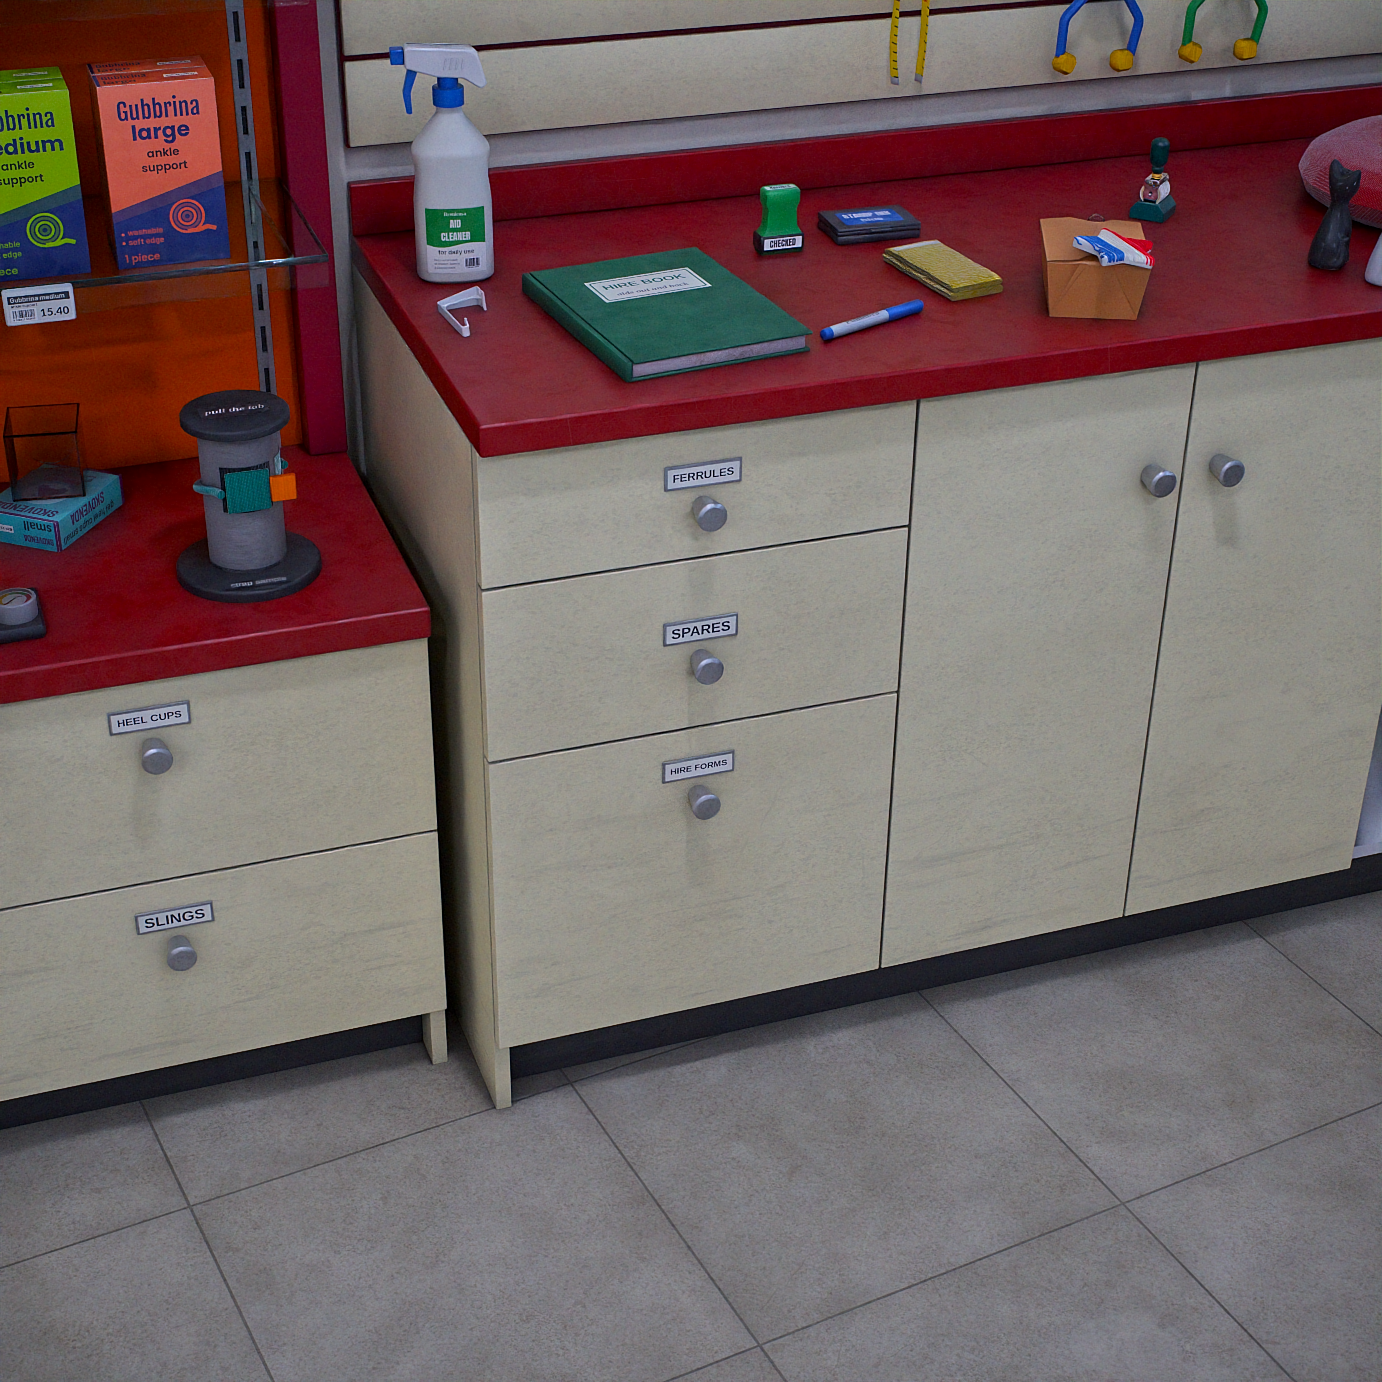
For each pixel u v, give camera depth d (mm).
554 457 2203
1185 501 2490
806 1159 2544
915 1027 2745
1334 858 2846
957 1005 2782
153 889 2406
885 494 2353
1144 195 2654
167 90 2184
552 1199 2485
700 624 2352
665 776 2431
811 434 2288
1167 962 2861
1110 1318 2346
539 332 2340
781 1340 2314
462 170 2390
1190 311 2414
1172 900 2785
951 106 2767
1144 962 2861
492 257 2460
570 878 2458
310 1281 2376
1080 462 2417
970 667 2502
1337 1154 2563
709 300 2366
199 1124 2581
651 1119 2598
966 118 2782
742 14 2597
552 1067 2665
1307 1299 2372
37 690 2233
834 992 2759
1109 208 2696
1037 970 2844
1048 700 2563
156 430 2603
